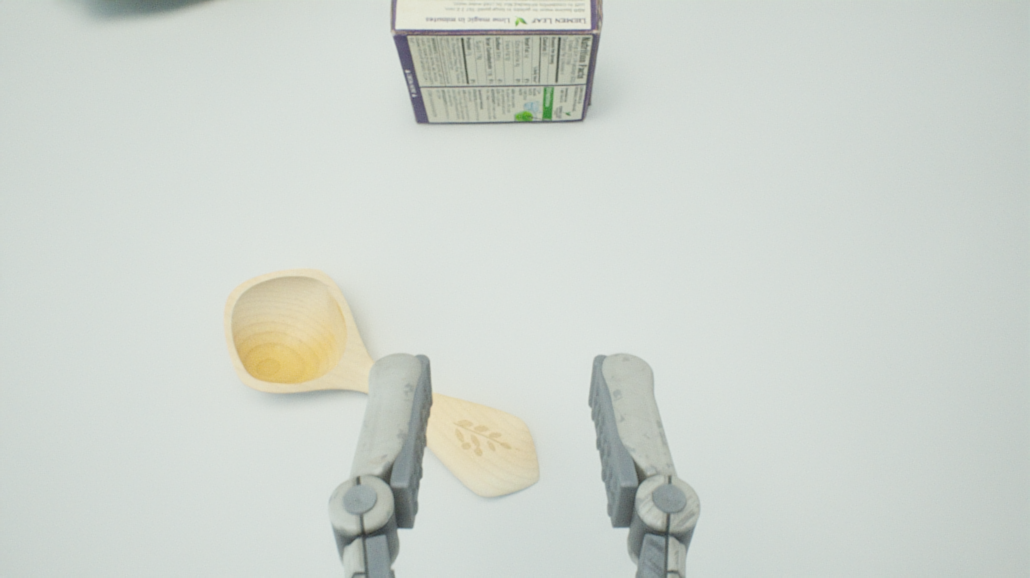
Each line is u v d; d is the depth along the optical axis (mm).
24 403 323
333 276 337
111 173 355
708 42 368
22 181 355
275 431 317
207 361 327
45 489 312
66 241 345
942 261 332
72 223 348
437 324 329
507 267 336
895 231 337
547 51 300
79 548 305
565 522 303
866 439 310
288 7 381
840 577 294
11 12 384
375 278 336
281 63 371
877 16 370
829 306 327
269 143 358
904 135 351
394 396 150
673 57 366
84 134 362
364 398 320
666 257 336
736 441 311
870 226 338
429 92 329
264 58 372
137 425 319
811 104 357
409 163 353
